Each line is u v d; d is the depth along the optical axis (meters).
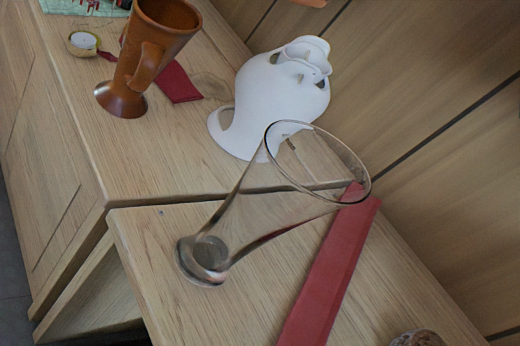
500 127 0.480
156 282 0.465
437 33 0.532
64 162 0.671
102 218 0.580
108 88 0.628
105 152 0.571
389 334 0.477
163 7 0.571
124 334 0.883
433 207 0.540
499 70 0.480
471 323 0.506
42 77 0.760
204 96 0.687
